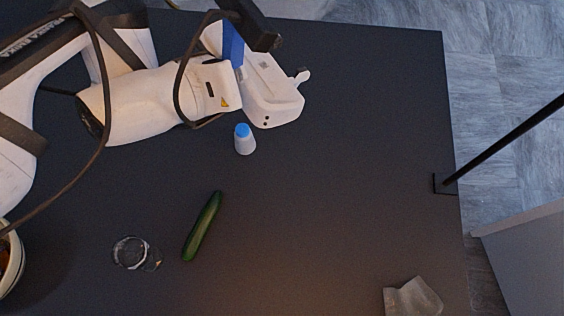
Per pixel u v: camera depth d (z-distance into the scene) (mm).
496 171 1826
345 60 1164
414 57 1172
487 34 2171
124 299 878
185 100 466
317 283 898
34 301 874
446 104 1104
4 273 831
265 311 871
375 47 1186
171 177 1001
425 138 1058
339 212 969
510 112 1962
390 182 1003
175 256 919
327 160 1027
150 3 2234
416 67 1156
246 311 871
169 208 967
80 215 957
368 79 1136
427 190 996
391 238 943
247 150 1008
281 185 996
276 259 919
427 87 1127
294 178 1005
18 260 820
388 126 1072
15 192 376
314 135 1057
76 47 417
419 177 1010
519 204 1760
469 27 2190
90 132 455
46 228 942
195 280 897
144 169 1010
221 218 958
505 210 1748
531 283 1353
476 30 2182
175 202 974
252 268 910
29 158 384
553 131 1920
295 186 996
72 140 1042
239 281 897
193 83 467
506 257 1472
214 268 908
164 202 973
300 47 1182
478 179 1808
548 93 2012
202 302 877
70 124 1062
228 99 451
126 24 453
